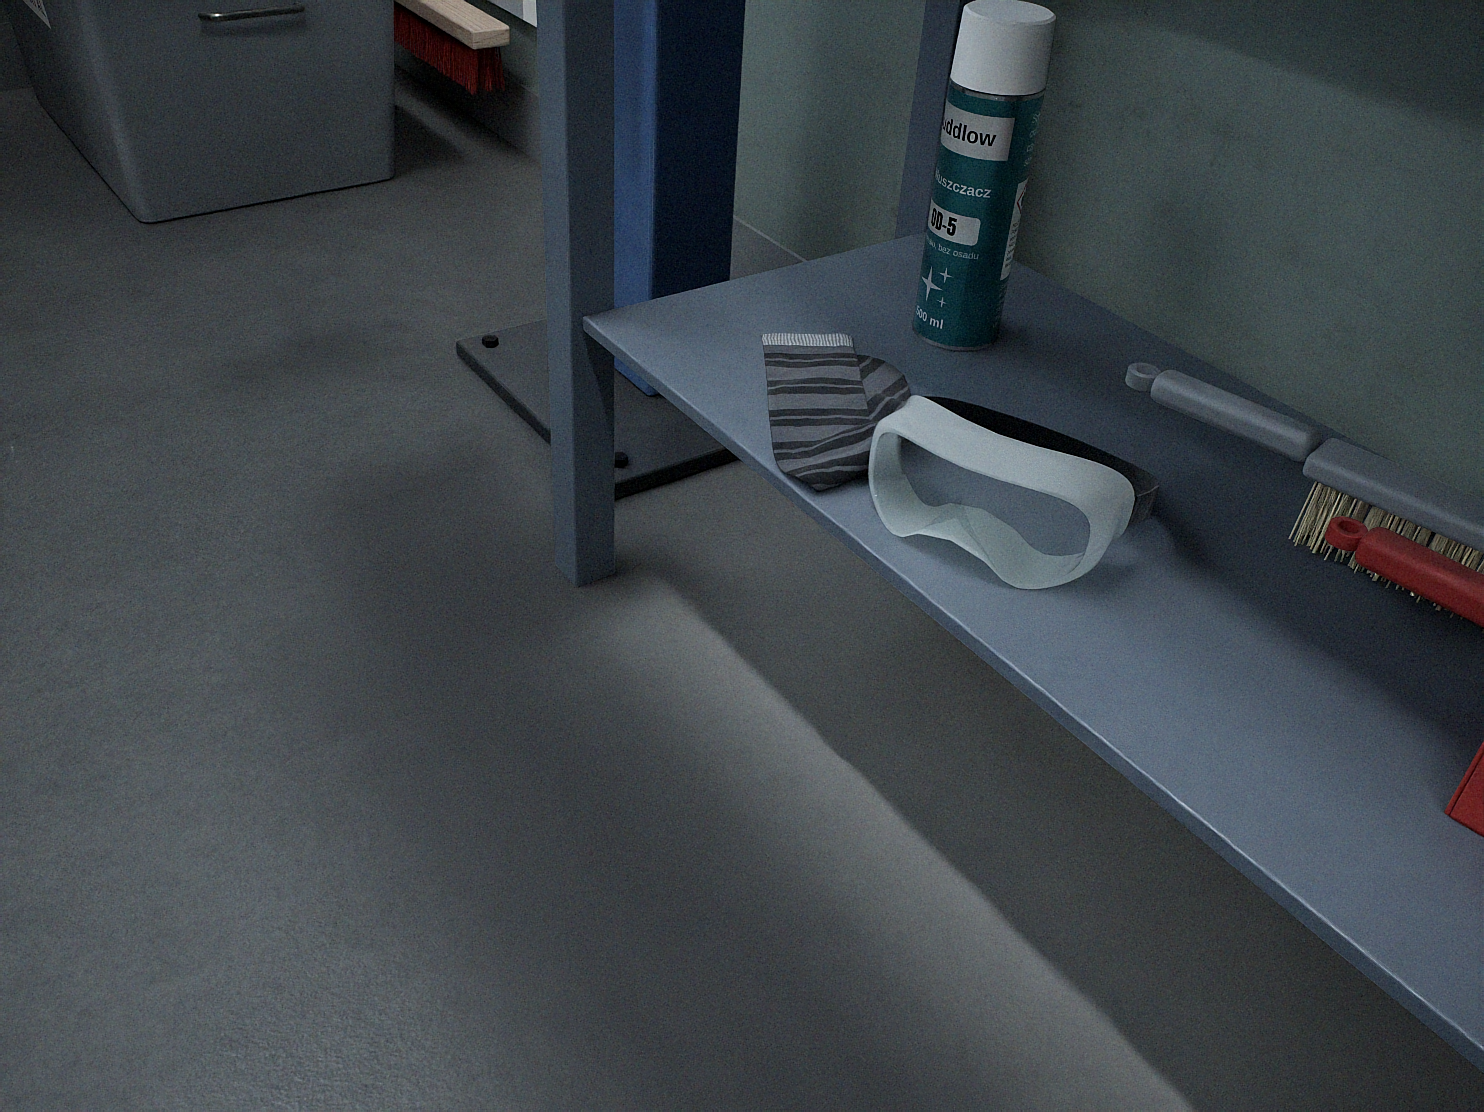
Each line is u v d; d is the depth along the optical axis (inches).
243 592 44.34
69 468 49.65
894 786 38.80
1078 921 35.20
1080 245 45.61
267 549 46.31
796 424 34.87
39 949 32.77
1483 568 29.04
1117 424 36.04
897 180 52.38
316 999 32.07
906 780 39.02
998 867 36.55
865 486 32.89
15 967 32.33
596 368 40.90
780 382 36.65
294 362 57.02
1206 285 41.82
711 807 37.67
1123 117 42.48
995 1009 32.88
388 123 72.00
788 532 48.84
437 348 58.71
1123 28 41.44
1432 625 29.58
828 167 55.72
